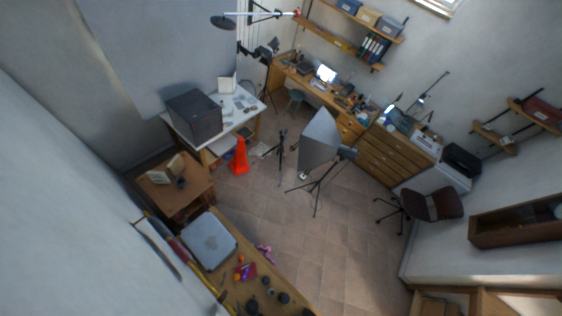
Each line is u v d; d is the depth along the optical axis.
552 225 1.245
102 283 0.355
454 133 2.547
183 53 1.740
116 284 0.393
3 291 0.198
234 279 1.430
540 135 2.001
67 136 1.249
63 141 1.025
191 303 0.728
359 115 2.716
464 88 2.218
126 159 2.178
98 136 1.766
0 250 0.231
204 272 1.458
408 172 2.639
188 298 0.746
